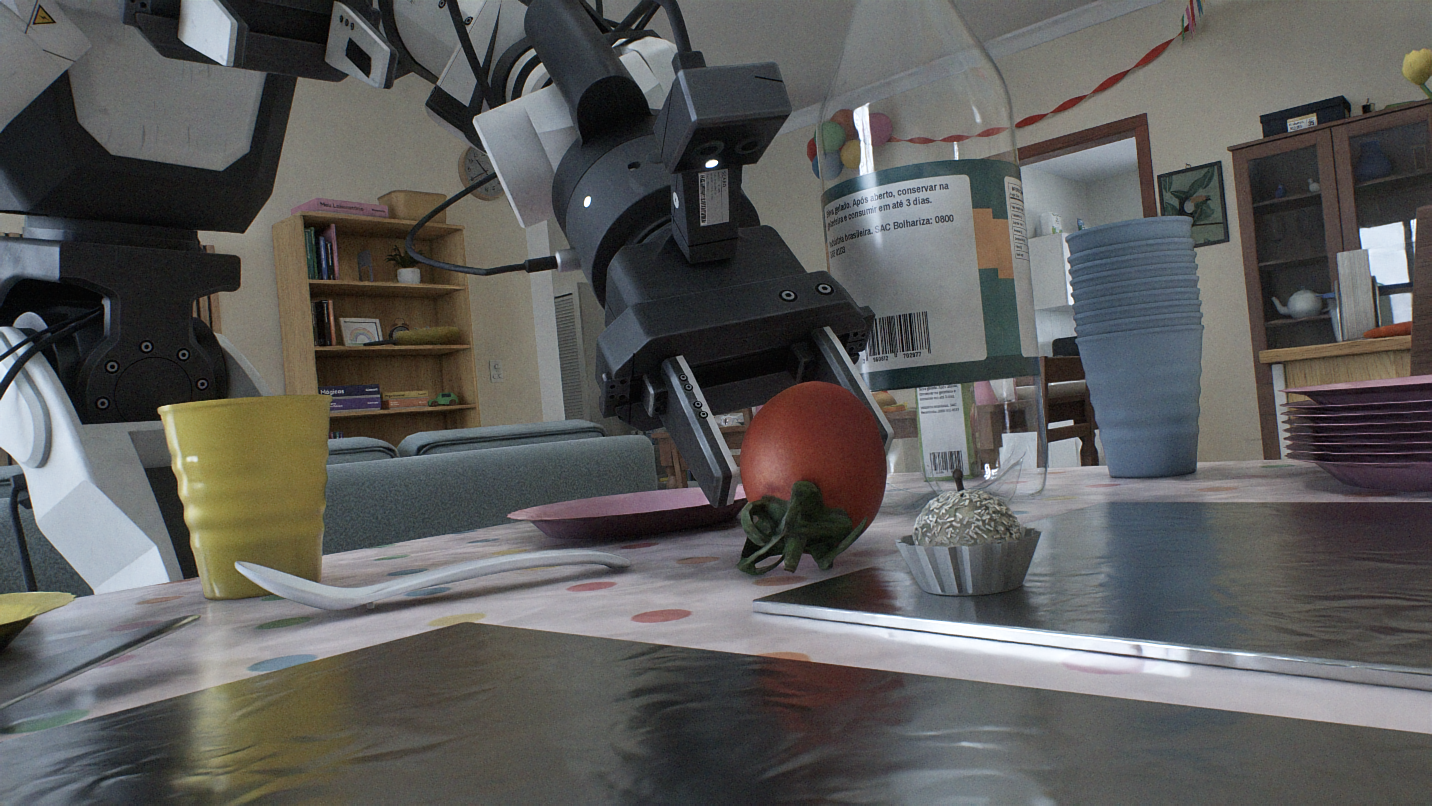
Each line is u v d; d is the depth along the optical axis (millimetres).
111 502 634
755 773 144
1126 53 5003
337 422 4472
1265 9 4561
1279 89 4539
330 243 4268
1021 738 148
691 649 225
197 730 196
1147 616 216
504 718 184
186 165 719
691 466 383
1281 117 4271
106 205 702
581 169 462
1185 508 383
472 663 232
